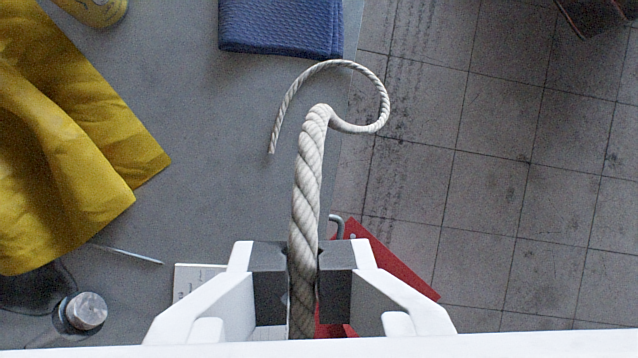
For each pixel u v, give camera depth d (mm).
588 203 1430
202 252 436
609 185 1435
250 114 433
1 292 413
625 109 1425
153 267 430
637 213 1457
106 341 429
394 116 1320
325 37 431
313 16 429
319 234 451
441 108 1339
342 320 101
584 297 1452
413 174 1341
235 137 433
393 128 1323
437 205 1359
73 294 401
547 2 1362
